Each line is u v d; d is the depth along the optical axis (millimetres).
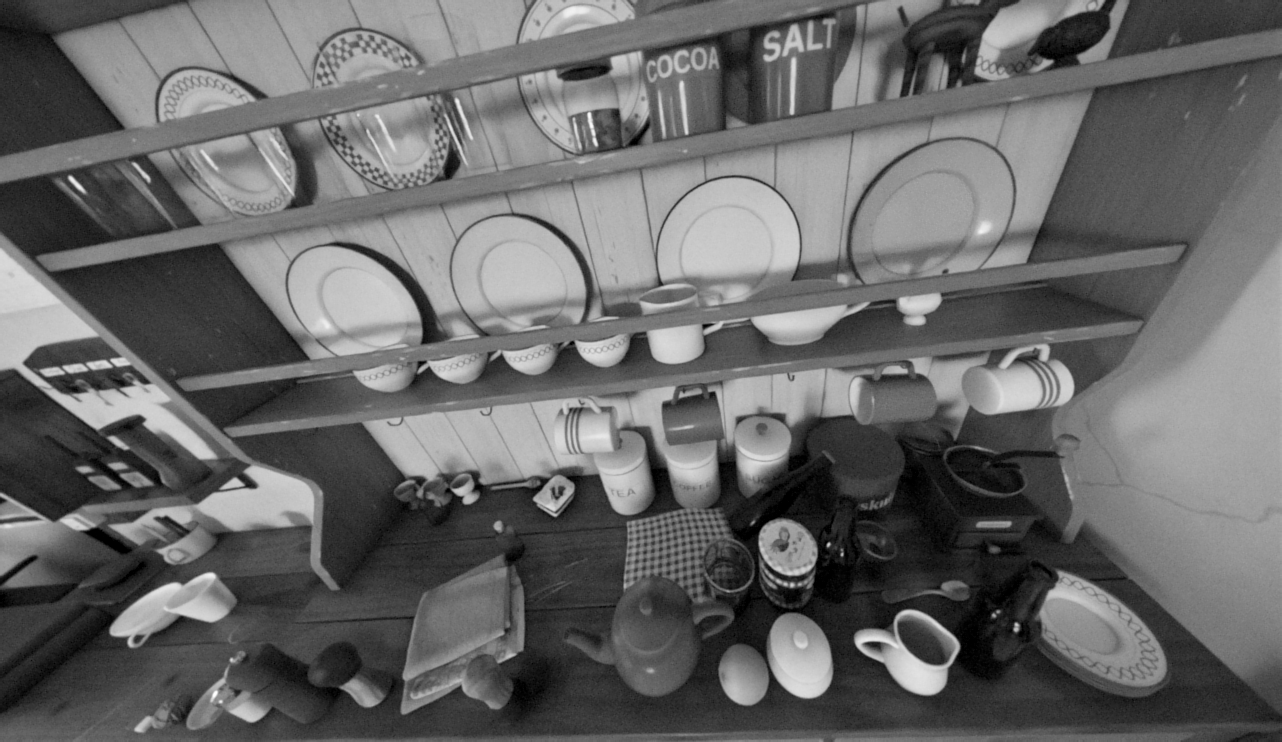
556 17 424
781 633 480
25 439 759
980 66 428
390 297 625
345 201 382
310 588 857
